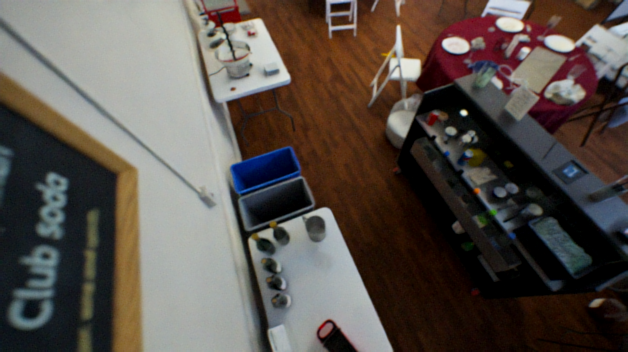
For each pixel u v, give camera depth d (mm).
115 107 730
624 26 2802
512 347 1843
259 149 2786
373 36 3804
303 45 3725
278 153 1845
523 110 1449
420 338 1881
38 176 414
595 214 1211
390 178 2570
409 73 2694
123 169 623
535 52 2326
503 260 1413
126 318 469
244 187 1915
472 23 2578
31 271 353
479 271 1961
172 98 1256
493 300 1998
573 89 2037
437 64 2291
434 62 2330
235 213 1658
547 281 1299
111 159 588
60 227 419
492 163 1663
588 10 4015
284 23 4026
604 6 4096
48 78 525
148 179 763
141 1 1337
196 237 944
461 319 1937
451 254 2182
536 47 2362
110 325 444
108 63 780
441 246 2218
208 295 870
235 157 2470
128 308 480
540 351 1828
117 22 952
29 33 519
